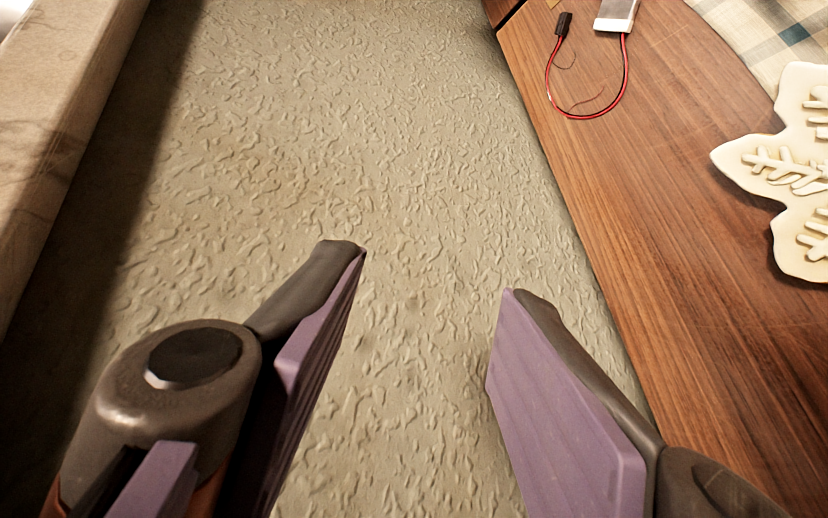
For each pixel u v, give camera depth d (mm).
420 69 276
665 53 148
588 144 179
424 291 174
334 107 211
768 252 112
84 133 132
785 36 113
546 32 214
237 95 183
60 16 135
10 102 112
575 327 208
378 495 123
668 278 139
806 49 108
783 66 113
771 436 108
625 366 211
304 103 202
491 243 212
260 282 141
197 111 168
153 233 133
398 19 300
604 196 168
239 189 157
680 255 135
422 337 161
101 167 136
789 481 103
